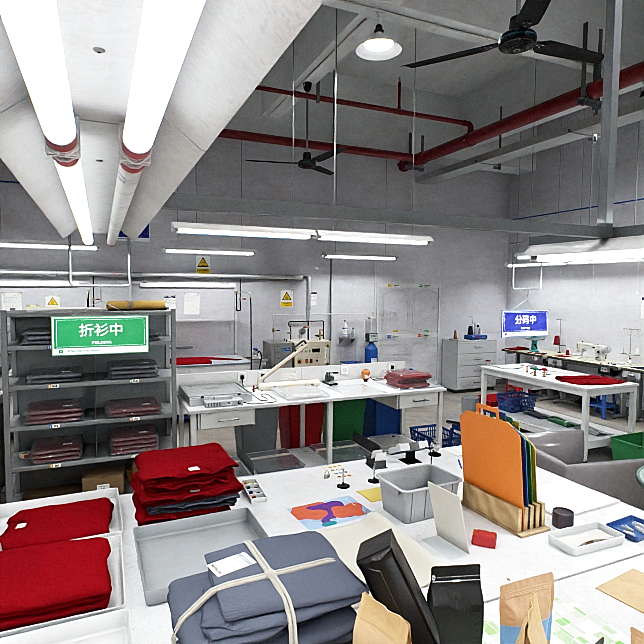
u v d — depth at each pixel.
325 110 7.230
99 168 0.714
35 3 0.231
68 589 1.367
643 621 1.384
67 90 0.354
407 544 1.727
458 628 1.268
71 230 1.544
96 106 0.466
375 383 5.055
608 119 2.023
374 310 8.376
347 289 8.214
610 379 5.678
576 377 5.788
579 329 8.135
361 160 8.173
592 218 7.884
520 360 9.292
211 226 4.152
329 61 5.192
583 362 7.442
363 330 8.379
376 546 1.181
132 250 6.868
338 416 5.355
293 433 5.159
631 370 6.770
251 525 1.902
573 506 2.082
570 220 8.252
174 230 4.067
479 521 1.971
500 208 9.384
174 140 0.580
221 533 1.850
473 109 7.856
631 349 7.343
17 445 4.048
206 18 0.335
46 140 0.467
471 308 9.256
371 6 4.166
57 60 0.297
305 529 1.894
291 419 5.129
